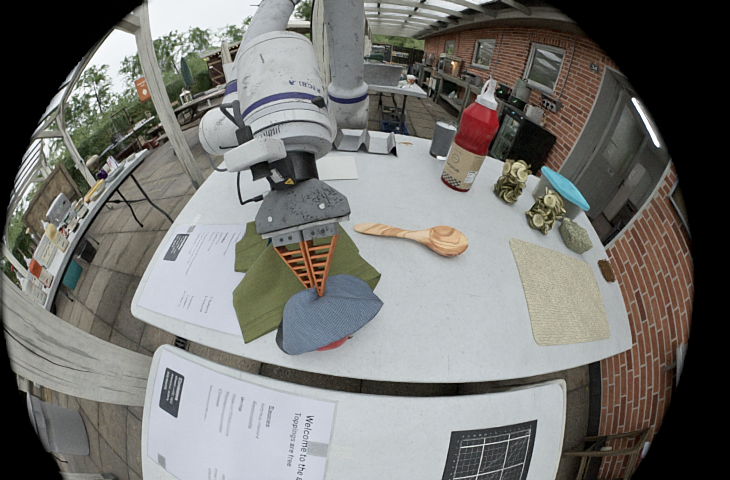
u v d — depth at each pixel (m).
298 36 0.113
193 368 0.235
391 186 0.426
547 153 1.249
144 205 1.633
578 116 0.626
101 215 1.733
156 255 0.337
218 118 0.232
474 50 1.880
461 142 0.333
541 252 0.348
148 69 0.396
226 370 0.240
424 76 4.410
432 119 2.701
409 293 0.300
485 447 0.182
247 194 0.416
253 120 0.138
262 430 0.204
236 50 3.904
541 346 0.249
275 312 0.276
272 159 0.133
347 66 0.430
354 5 0.195
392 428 0.210
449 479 0.165
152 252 1.267
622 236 0.543
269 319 0.271
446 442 0.196
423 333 0.271
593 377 0.694
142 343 0.904
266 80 0.122
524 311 0.283
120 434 0.542
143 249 1.289
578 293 0.295
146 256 1.248
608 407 0.417
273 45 0.107
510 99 1.302
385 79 1.133
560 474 0.415
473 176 0.386
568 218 0.353
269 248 0.299
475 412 0.212
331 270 0.299
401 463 0.186
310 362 0.252
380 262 0.326
